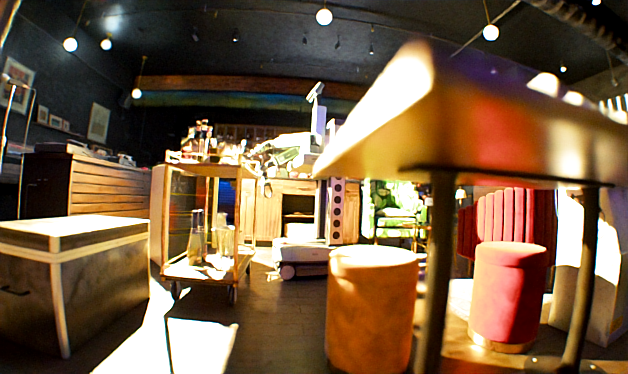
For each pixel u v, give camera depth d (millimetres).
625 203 893
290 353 888
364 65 5130
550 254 1310
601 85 3654
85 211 1766
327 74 5642
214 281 1201
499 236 1455
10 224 613
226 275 1279
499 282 860
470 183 867
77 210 1665
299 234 3134
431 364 475
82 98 3671
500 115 190
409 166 511
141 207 2750
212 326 1035
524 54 3815
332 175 804
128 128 5370
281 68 5405
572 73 3971
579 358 553
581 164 352
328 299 844
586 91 4031
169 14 3357
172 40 4092
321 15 2469
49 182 1530
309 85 5978
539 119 185
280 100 5923
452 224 498
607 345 649
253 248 1964
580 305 587
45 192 1528
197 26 3762
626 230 769
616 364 535
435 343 478
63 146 1589
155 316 1028
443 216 501
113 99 4634
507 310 817
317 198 2316
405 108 201
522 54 3831
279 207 3052
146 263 1213
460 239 1868
